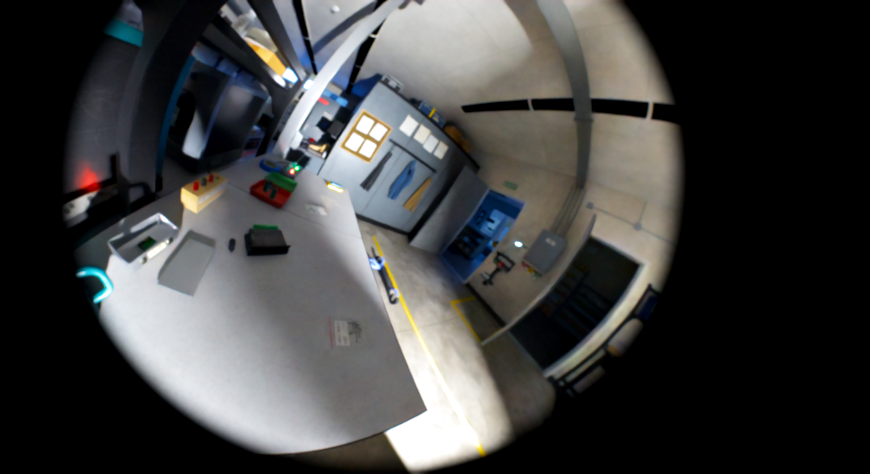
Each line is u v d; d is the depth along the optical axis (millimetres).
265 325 139
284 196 525
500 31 715
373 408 68
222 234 231
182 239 151
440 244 3087
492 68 1168
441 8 820
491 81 1352
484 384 414
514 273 1656
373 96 2233
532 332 1169
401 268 1987
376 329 228
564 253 1134
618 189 641
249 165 559
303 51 3018
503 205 6239
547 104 952
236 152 690
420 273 2073
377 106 2302
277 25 262
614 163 585
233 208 314
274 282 223
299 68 595
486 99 1708
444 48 1319
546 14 279
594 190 1008
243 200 366
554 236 1339
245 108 567
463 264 3300
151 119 102
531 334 1115
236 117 536
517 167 2460
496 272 1894
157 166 207
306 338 154
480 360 696
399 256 2299
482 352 802
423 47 1482
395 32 1429
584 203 1114
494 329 1204
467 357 738
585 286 1286
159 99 102
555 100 844
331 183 931
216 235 218
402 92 3071
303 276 278
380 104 2303
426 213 3283
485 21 715
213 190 269
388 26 1366
